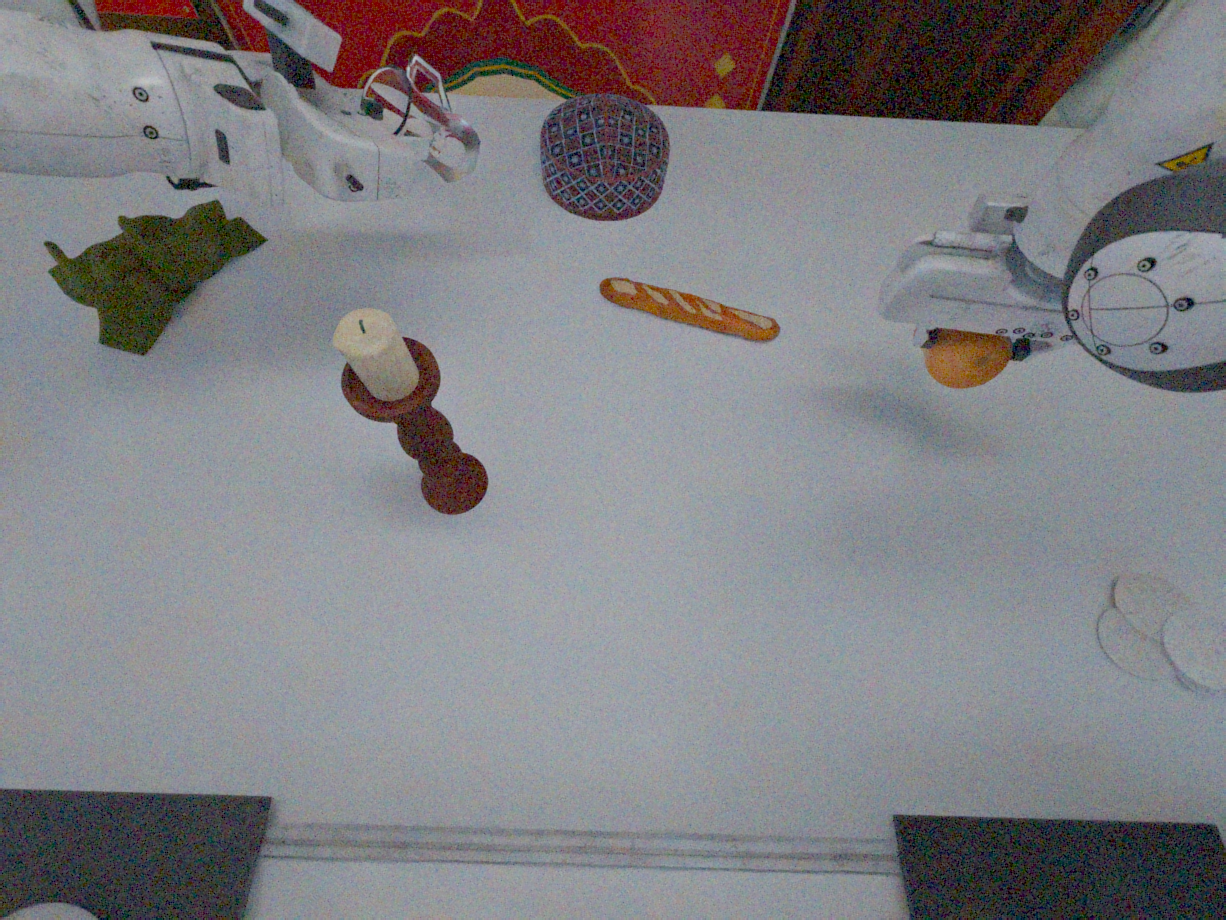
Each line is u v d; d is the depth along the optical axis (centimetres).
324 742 48.3
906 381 66.8
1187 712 51.9
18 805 43.4
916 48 97.3
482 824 46.2
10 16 29.5
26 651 50.6
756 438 62.7
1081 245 25.2
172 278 67.1
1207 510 60.9
